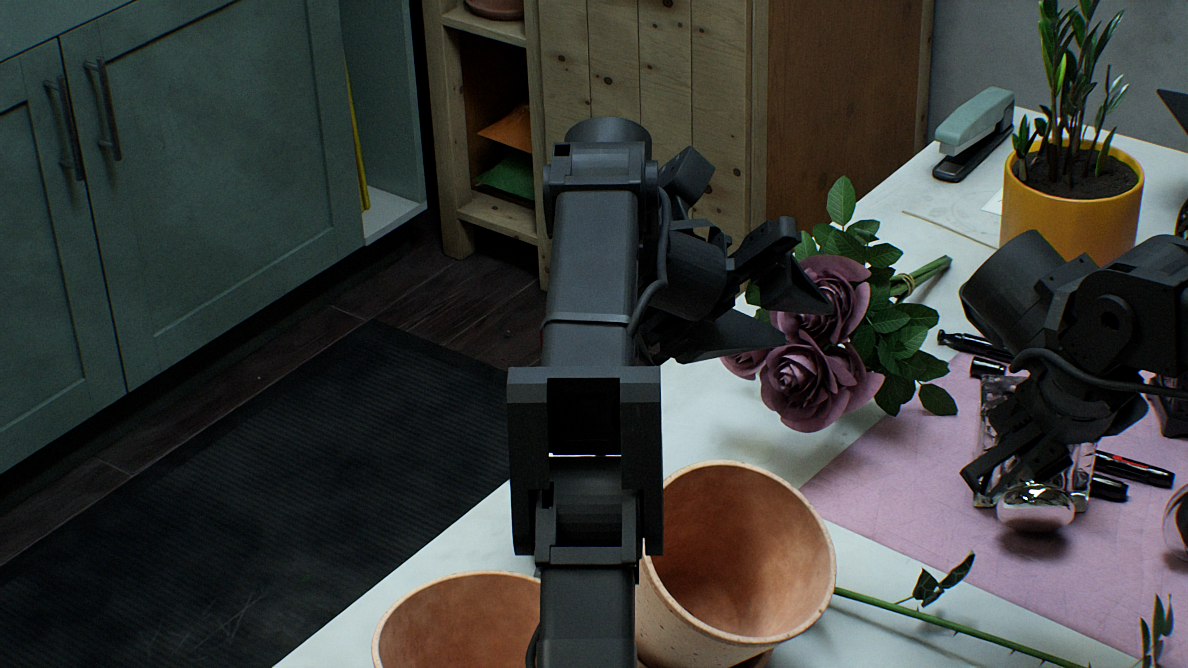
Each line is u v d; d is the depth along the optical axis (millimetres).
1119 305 1104
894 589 1469
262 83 3118
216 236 3143
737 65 2973
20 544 2945
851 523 1537
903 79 3431
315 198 3313
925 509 1549
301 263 3325
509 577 1300
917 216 1942
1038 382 1223
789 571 1358
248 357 3365
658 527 1095
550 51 3197
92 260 2925
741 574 1398
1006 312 1186
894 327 1578
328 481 3051
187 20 2929
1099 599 1450
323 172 3309
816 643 1421
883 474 1589
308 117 3234
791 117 3135
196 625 2771
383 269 3600
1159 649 1373
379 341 3387
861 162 3397
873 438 1631
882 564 1494
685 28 3001
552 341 1111
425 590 1292
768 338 1442
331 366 3326
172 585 2848
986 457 1270
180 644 2738
